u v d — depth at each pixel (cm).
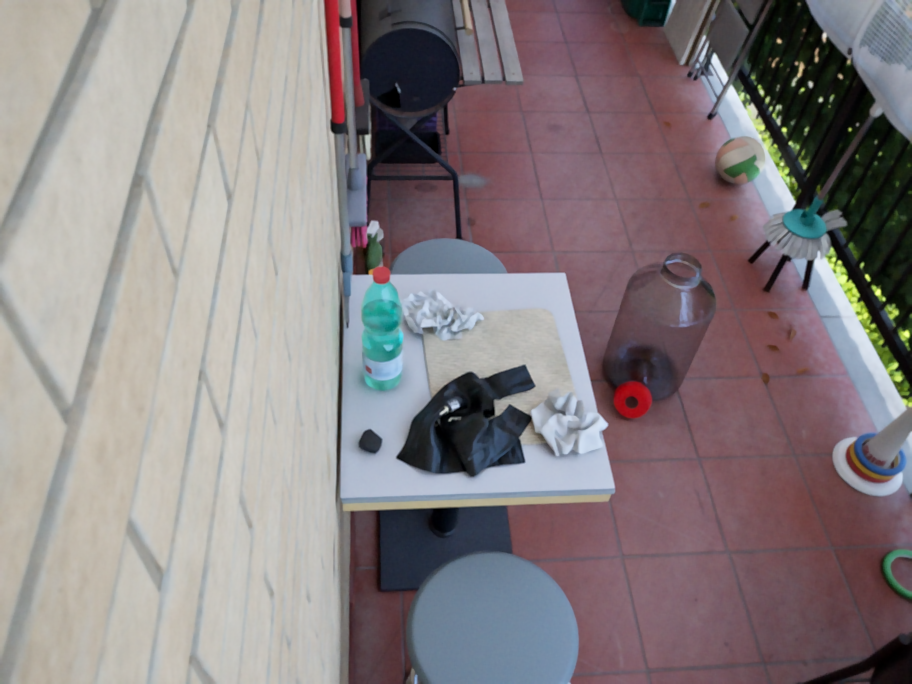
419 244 223.5
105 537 26.4
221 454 46.7
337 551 158.8
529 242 320.1
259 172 63.6
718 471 254.6
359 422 165.9
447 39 255.9
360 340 180.4
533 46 420.2
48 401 22.2
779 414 270.9
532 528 237.7
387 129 311.7
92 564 25.2
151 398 32.1
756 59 361.6
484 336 182.9
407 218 325.4
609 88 397.8
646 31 437.5
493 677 147.6
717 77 384.2
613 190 345.2
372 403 169.2
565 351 181.8
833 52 303.0
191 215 40.4
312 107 116.0
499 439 161.9
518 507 242.0
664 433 263.0
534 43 422.3
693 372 280.8
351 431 164.3
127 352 29.1
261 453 61.9
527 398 172.0
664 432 263.3
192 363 39.5
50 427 22.3
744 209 341.7
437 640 151.5
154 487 32.5
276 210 72.9
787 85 337.3
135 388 30.0
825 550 238.6
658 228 330.3
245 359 54.4
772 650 217.9
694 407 270.7
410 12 254.1
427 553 228.7
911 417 234.2
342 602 172.6
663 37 434.3
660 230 329.5
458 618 154.4
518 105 383.4
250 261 57.5
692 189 348.6
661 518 242.4
